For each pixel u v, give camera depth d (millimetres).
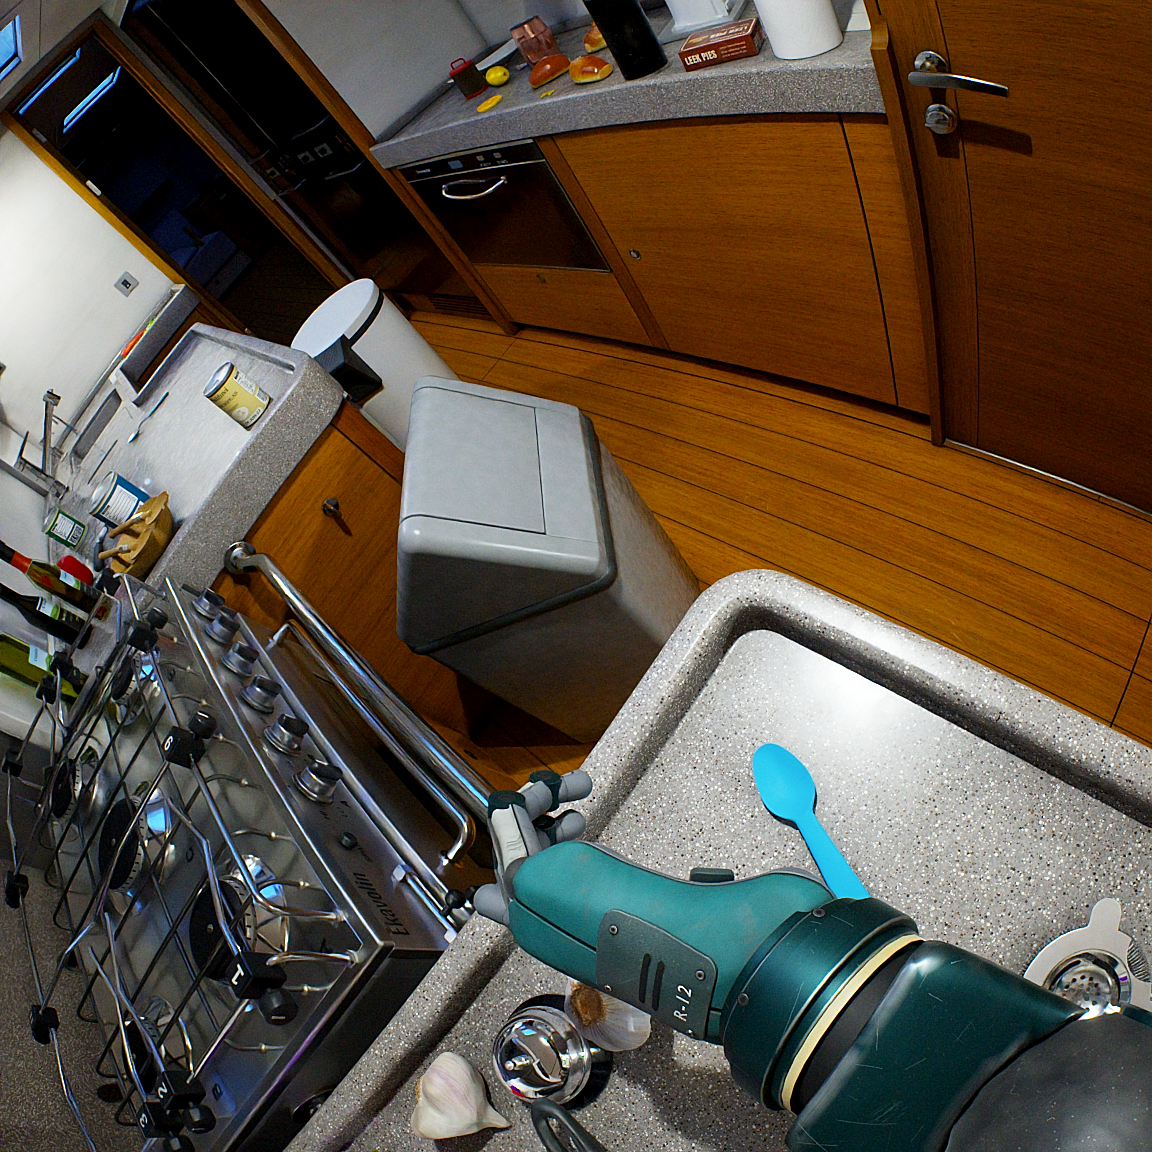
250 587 1082
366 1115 384
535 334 2424
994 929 289
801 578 1446
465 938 407
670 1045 340
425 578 868
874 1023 115
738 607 439
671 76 973
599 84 1167
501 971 414
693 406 1855
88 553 1301
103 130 3607
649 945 168
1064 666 1070
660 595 1148
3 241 1772
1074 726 295
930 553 1320
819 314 1346
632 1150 311
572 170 1398
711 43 935
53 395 1687
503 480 913
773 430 1679
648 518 1276
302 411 1017
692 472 1741
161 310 2387
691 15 1095
